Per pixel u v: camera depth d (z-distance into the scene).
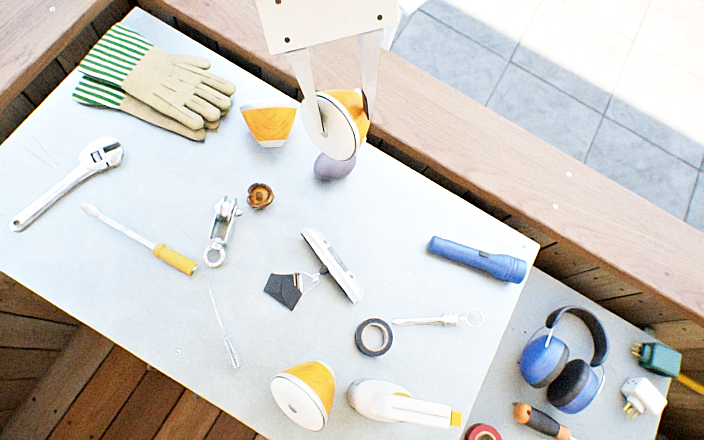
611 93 2.224
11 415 1.478
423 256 0.802
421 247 0.806
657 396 0.822
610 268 0.839
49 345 1.452
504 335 0.860
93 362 1.558
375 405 0.530
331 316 0.748
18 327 1.234
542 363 0.776
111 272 0.722
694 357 0.999
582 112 2.165
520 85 2.163
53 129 0.779
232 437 1.548
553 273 1.008
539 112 2.131
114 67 0.794
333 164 0.772
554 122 2.125
